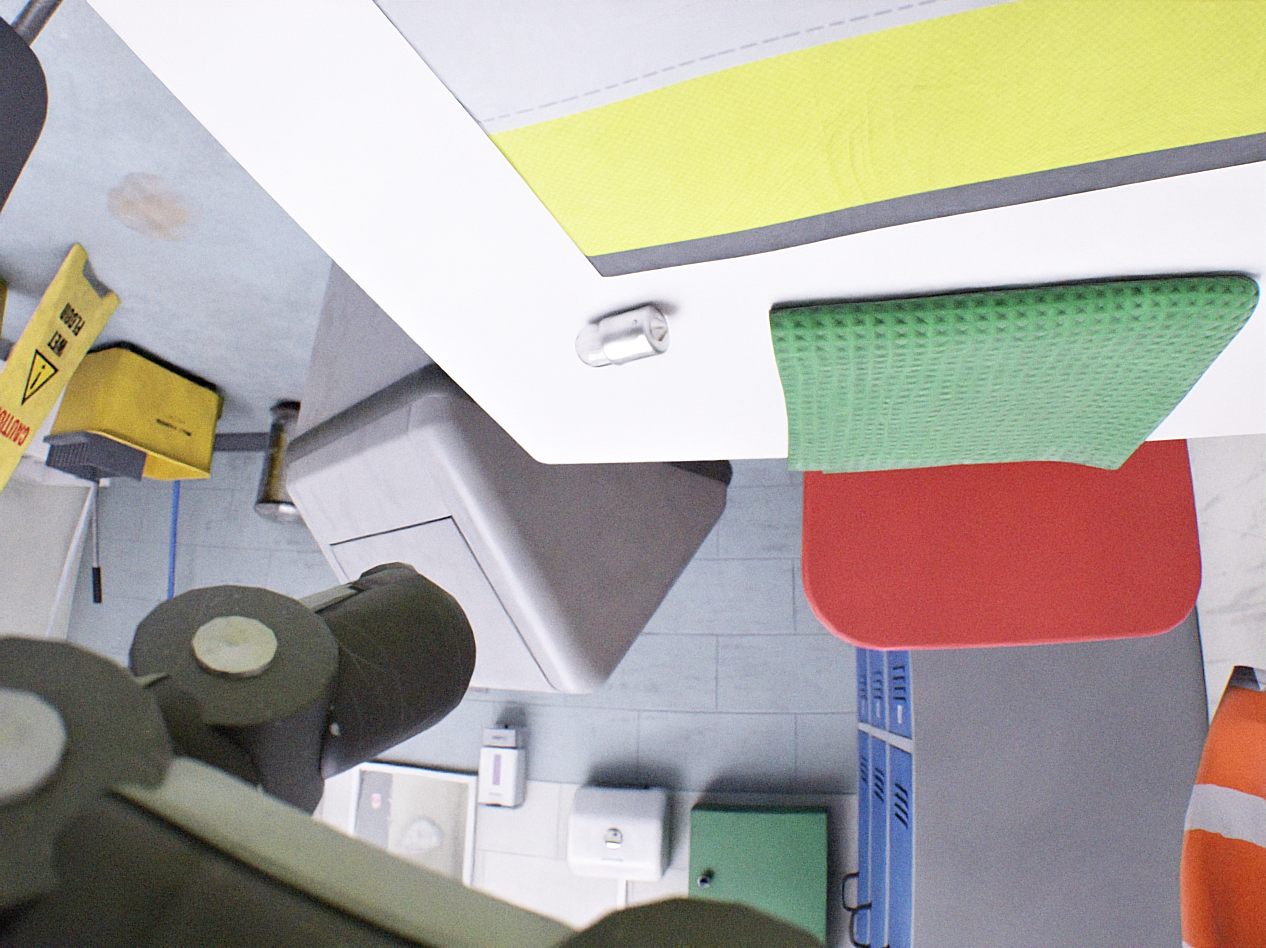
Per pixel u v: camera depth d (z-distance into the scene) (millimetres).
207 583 2609
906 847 989
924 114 147
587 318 245
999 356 227
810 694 2047
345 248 210
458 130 163
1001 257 198
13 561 2457
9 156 332
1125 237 183
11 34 317
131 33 133
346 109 157
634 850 1838
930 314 212
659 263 207
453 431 599
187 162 1294
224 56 141
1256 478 809
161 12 129
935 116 147
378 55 142
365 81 149
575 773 2098
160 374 2136
